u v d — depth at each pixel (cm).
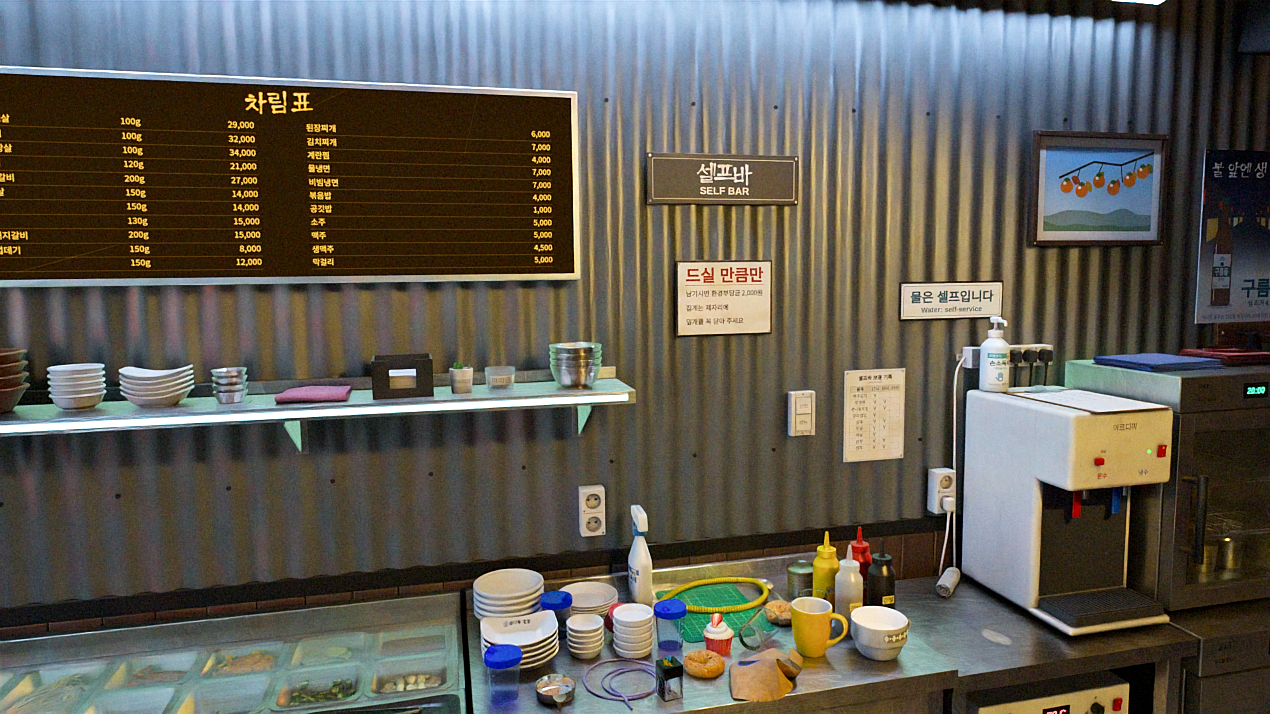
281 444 188.7
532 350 201.2
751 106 208.3
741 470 217.5
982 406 217.7
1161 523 202.8
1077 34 232.0
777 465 219.9
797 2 209.0
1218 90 246.3
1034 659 181.8
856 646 174.5
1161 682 194.6
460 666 171.2
